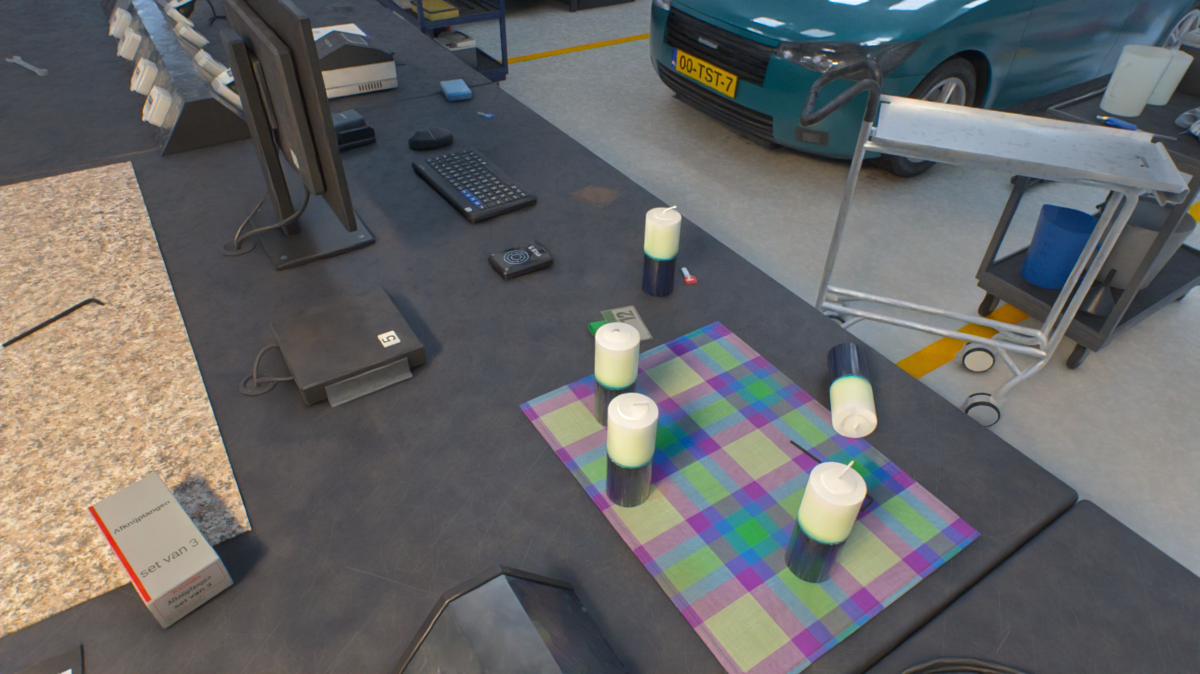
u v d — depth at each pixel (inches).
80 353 42.37
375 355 40.74
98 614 29.97
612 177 61.92
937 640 30.06
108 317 45.05
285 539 33.02
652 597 31.24
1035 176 77.71
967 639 30.13
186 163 61.85
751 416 39.77
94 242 51.64
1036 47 146.52
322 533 33.33
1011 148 77.52
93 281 47.97
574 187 60.32
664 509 34.73
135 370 41.36
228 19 49.64
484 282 49.28
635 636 29.85
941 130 80.81
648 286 48.27
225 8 49.08
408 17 159.64
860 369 39.86
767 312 47.47
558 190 59.84
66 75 76.99
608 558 32.69
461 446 37.69
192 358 42.28
